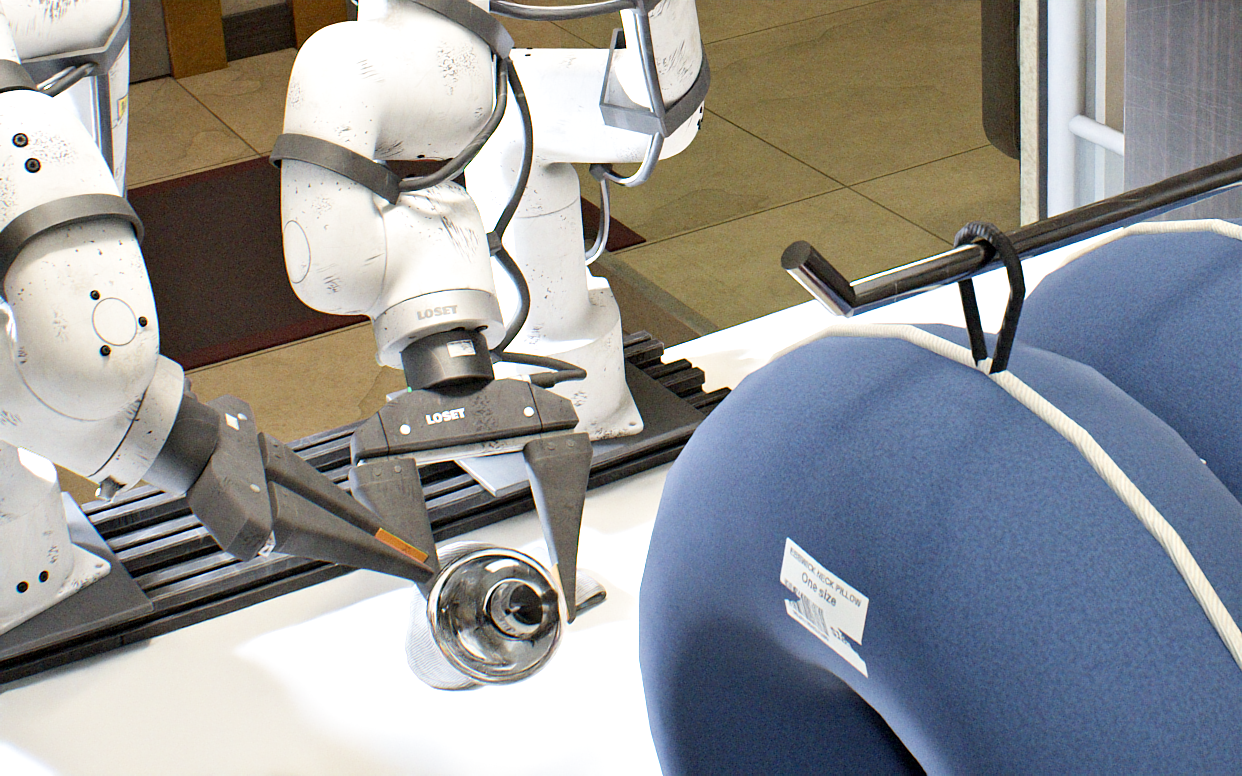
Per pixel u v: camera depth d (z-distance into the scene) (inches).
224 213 160.37
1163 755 18.70
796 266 19.76
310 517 46.76
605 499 65.26
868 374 22.01
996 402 21.01
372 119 52.69
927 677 19.91
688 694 24.55
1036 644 19.28
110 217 43.88
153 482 45.92
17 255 42.78
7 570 55.96
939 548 20.08
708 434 23.72
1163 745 18.73
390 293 53.09
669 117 61.75
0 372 43.35
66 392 42.72
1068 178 97.92
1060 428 20.60
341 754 53.68
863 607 20.54
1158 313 23.68
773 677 23.45
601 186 65.54
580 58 63.54
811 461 21.59
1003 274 78.61
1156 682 18.94
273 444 48.62
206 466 45.93
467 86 54.28
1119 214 21.73
